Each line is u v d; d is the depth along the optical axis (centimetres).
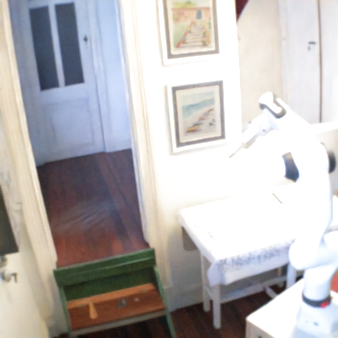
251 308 262.7
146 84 210.3
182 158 234.7
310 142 145.4
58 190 340.6
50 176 372.8
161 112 221.4
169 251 254.8
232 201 241.2
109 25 376.6
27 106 380.0
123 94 405.5
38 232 223.6
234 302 270.6
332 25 245.4
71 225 281.5
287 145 252.1
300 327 149.7
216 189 248.4
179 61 211.9
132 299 241.2
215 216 226.6
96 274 239.5
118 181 346.4
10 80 191.1
